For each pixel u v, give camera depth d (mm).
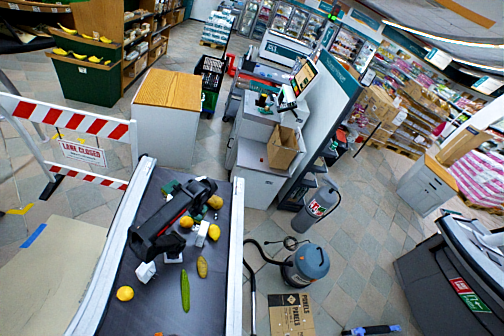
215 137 2945
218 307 820
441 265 1777
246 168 1875
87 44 2164
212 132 2999
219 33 5373
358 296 1917
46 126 2081
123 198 1003
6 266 1212
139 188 1074
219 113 3383
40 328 1082
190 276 878
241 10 7513
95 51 2235
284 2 6703
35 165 1730
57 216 1510
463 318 1567
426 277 1882
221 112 3421
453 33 5048
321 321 1647
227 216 1163
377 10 7223
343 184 3151
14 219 1391
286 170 1998
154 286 792
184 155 2253
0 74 1456
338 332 1603
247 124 2039
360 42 7853
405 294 2045
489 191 4054
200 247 991
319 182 2996
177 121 1931
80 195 1723
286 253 2066
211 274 916
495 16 1228
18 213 1423
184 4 6495
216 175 2485
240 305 839
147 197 1075
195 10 7445
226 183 1321
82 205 1670
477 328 1505
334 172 3287
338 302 1822
